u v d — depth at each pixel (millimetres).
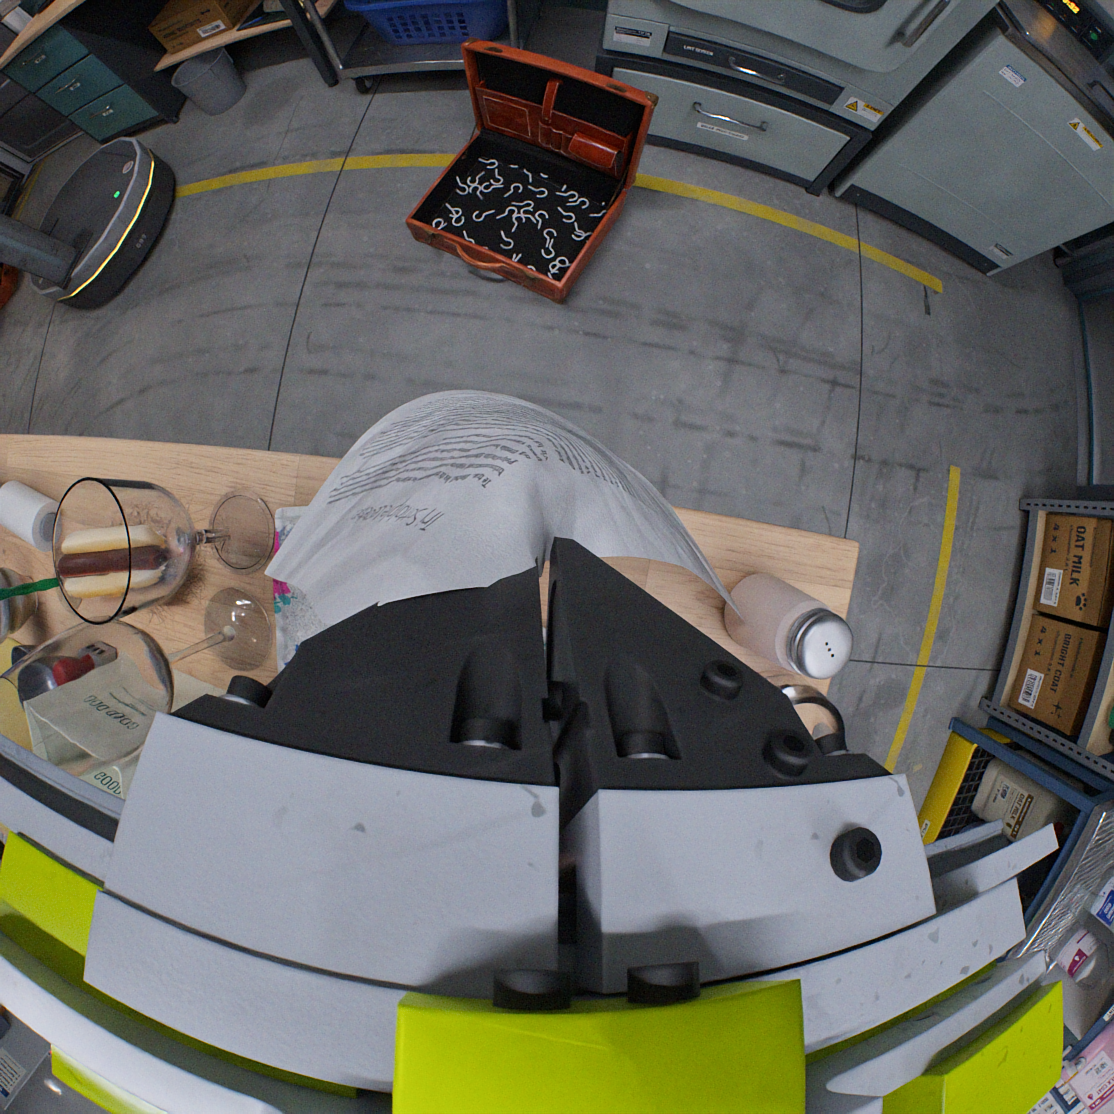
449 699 55
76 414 1156
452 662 62
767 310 1156
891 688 1267
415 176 1107
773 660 291
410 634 65
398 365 1167
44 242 694
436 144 1095
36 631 358
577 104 799
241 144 1069
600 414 1185
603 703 60
